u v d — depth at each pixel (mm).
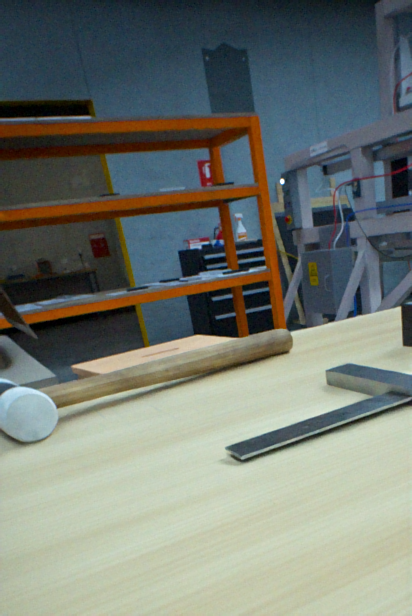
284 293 6419
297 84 5799
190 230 5662
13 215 2660
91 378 454
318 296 3785
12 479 331
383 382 376
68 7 4624
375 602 178
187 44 5161
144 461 329
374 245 3493
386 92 3183
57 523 265
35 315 2832
